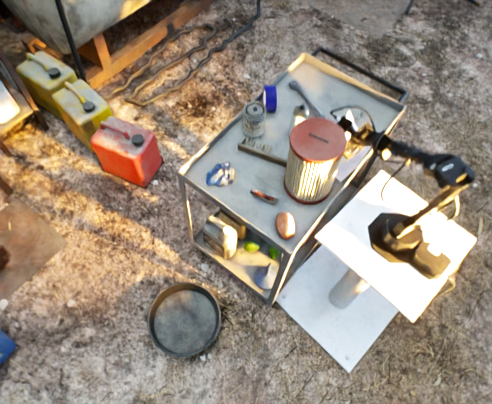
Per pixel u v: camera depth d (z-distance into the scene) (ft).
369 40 10.803
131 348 6.645
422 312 7.073
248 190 5.177
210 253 7.086
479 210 8.171
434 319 7.015
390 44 10.740
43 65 8.265
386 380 6.491
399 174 8.579
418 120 9.380
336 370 6.550
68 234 7.671
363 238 4.782
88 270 7.314
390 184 5.187
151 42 10.309
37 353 6.559
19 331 6.726
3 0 8.872
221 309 7.012
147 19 11.021
